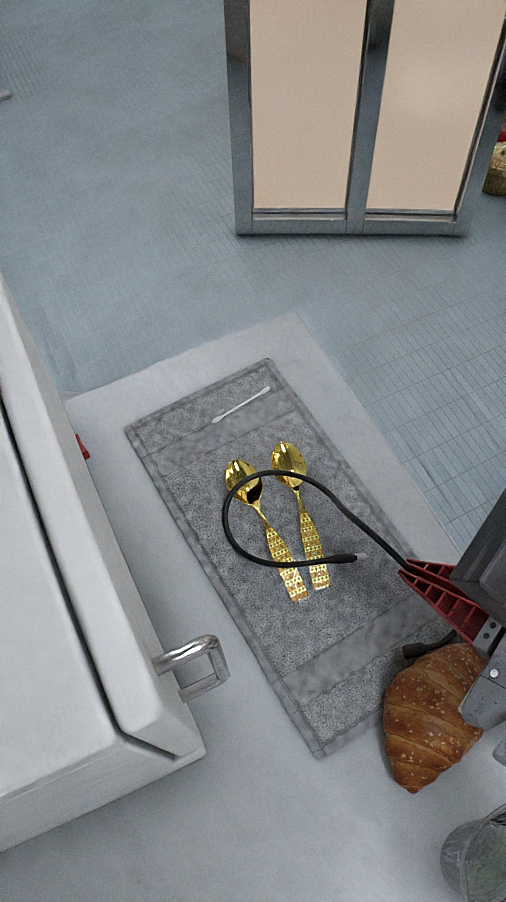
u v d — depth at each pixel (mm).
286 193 2001
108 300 1962
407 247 2099
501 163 2157
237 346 731
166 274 2019
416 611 574
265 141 1831
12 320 410
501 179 2188
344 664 549
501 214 2203
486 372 1838
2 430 363
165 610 576
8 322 407
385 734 523
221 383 699
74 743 278
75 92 2596
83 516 340
